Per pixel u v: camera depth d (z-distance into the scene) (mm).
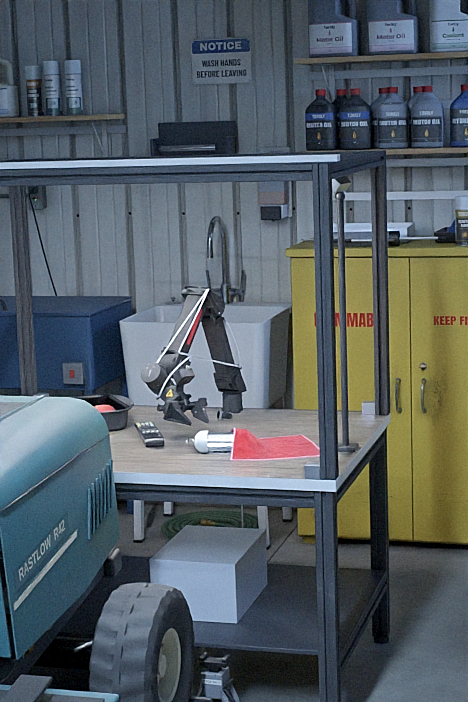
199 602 3990
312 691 4084
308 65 5561
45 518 3077
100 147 5847
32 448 3074
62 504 3169
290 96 5619
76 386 5440
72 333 5407
